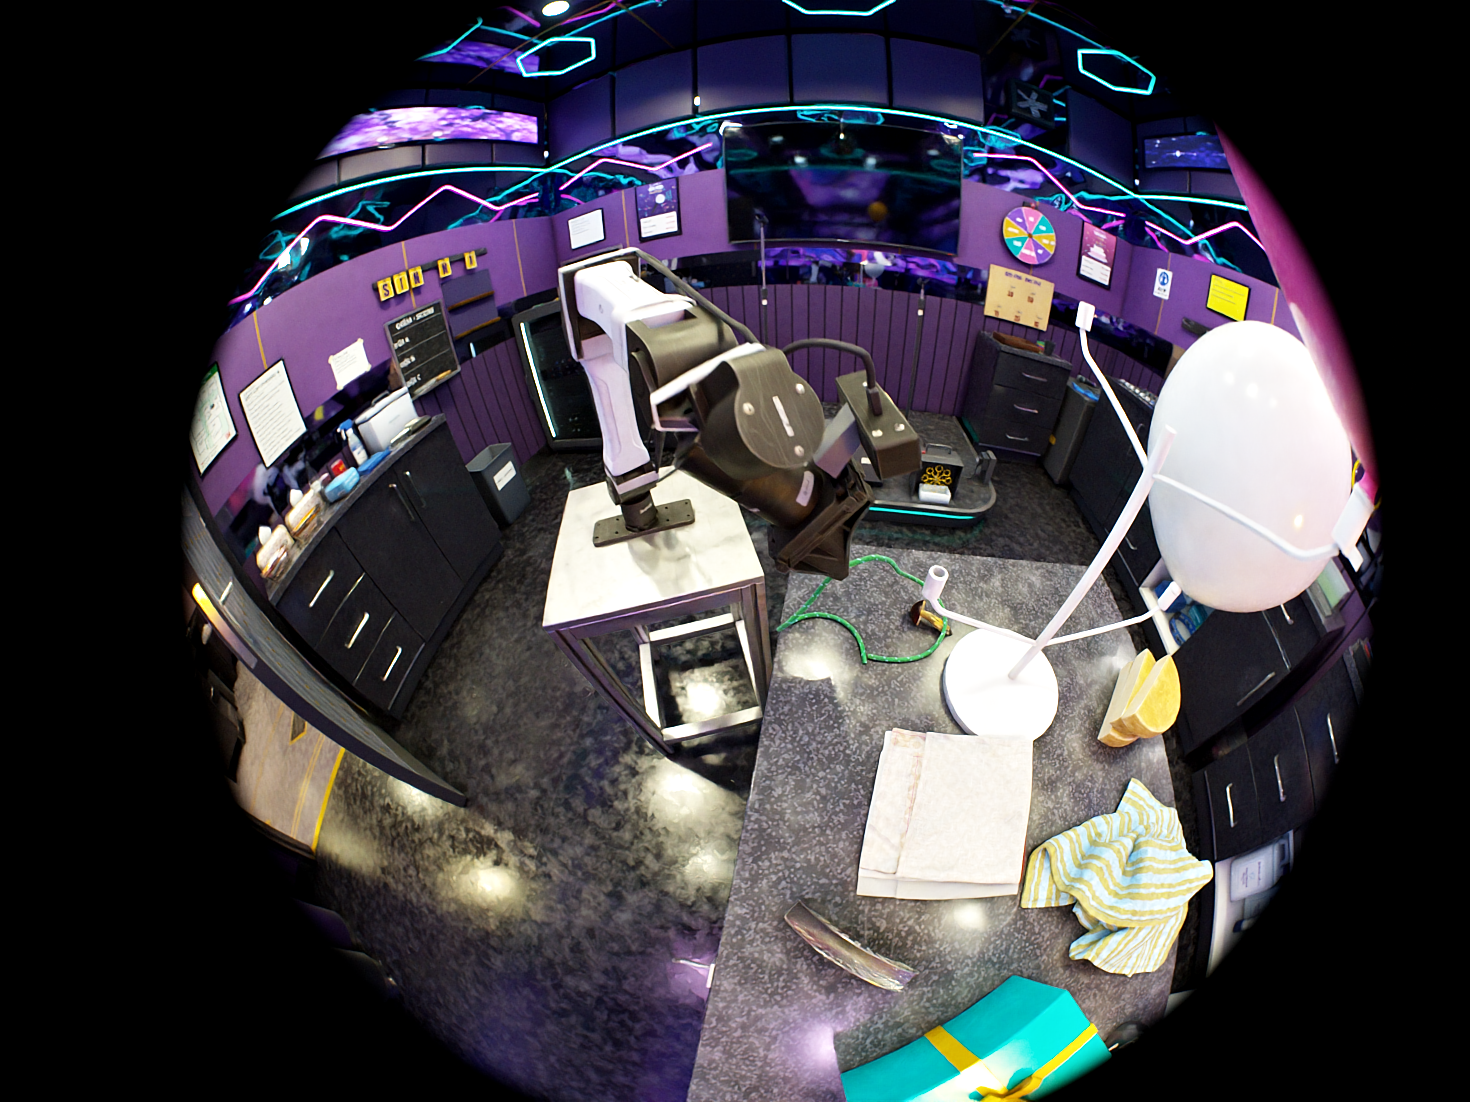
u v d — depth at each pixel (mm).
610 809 854
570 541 642
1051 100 579
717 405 204
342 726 379
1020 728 338
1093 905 148
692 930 604
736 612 1182
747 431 181
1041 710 348
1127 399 1253
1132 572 1272
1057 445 1963
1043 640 316
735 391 182
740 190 1536
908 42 581
